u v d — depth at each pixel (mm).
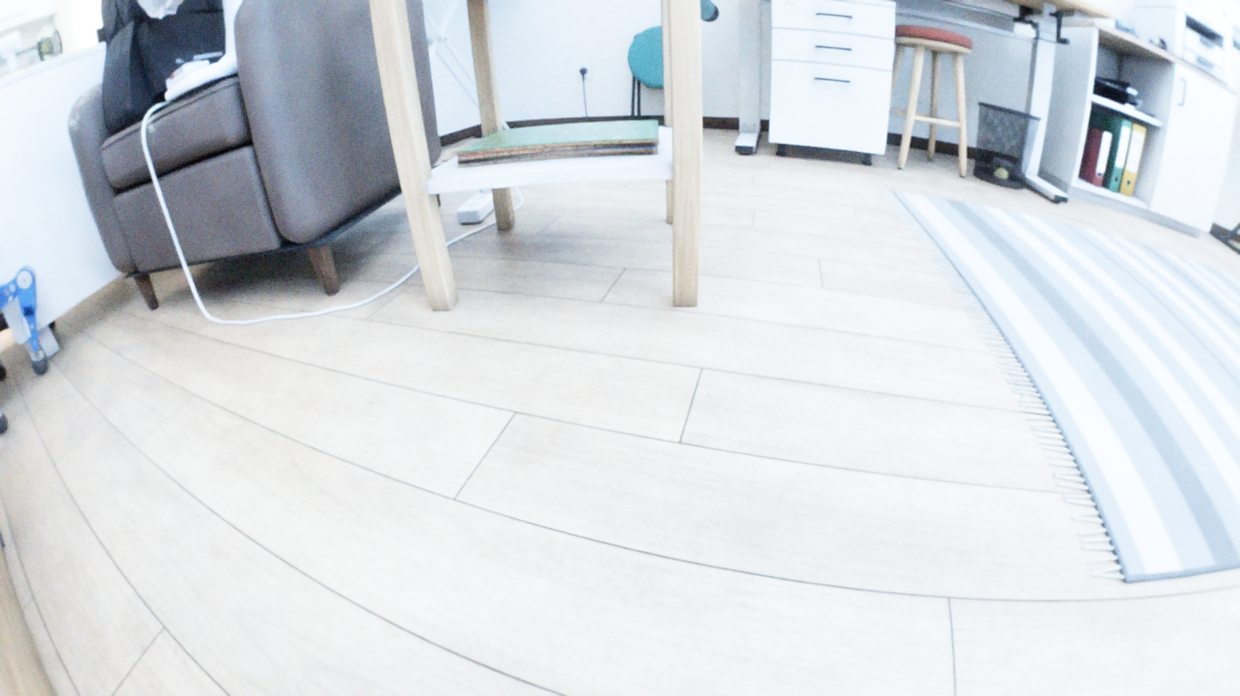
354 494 407
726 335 599
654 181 1271
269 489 408
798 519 361
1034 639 227
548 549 357
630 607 311
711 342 587
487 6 758
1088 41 985
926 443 412
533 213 1083
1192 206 1004
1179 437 326
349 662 269
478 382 547
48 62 516
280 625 287
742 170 1361
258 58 512
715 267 772
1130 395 406
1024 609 249
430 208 617
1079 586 246
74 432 476
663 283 732
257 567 330
